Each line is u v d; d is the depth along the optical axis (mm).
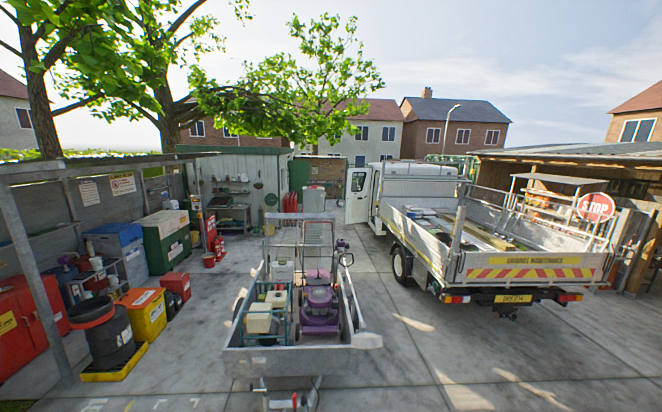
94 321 2322
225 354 2137
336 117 6635
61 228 3291
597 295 4364
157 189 5537
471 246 3853
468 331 3402
